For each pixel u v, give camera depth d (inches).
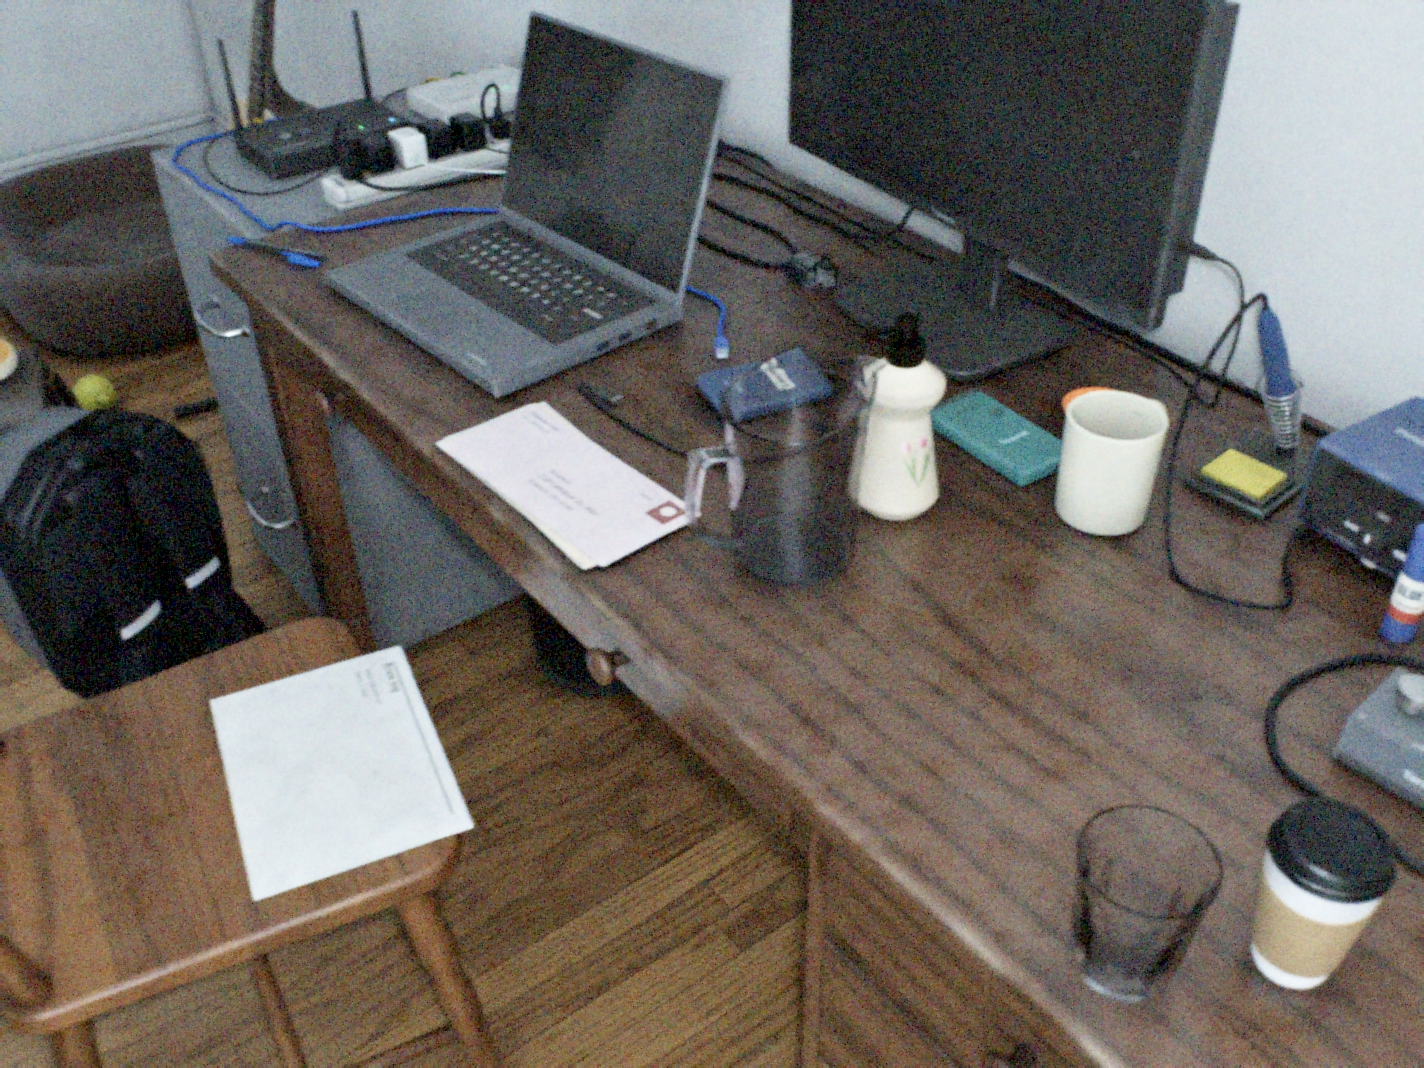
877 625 40.20
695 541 43.66
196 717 53.65
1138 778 35.13
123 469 69.83
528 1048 61.20
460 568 83.15
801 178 69.23
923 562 42.61
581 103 57.83
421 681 81.04
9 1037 61.80
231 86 72.57
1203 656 38.88
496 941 65.93
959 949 31.63
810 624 40.28
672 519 44.26
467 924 66.77
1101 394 43.60
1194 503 44.98
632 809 72.69
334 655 56.54
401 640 82.90
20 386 89.89
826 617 40.53
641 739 76.91
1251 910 31.69
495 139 72.83
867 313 55.08
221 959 44.95
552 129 59.47
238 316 73.76
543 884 68.71
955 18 47.86
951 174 50.91
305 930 46.01
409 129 69.81
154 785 50.72
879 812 34.34
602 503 45.04
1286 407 44.01
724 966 64.62
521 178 61.53
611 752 76.12
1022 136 47.04
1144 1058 28.65
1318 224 47.21
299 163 72.17
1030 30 45.02
